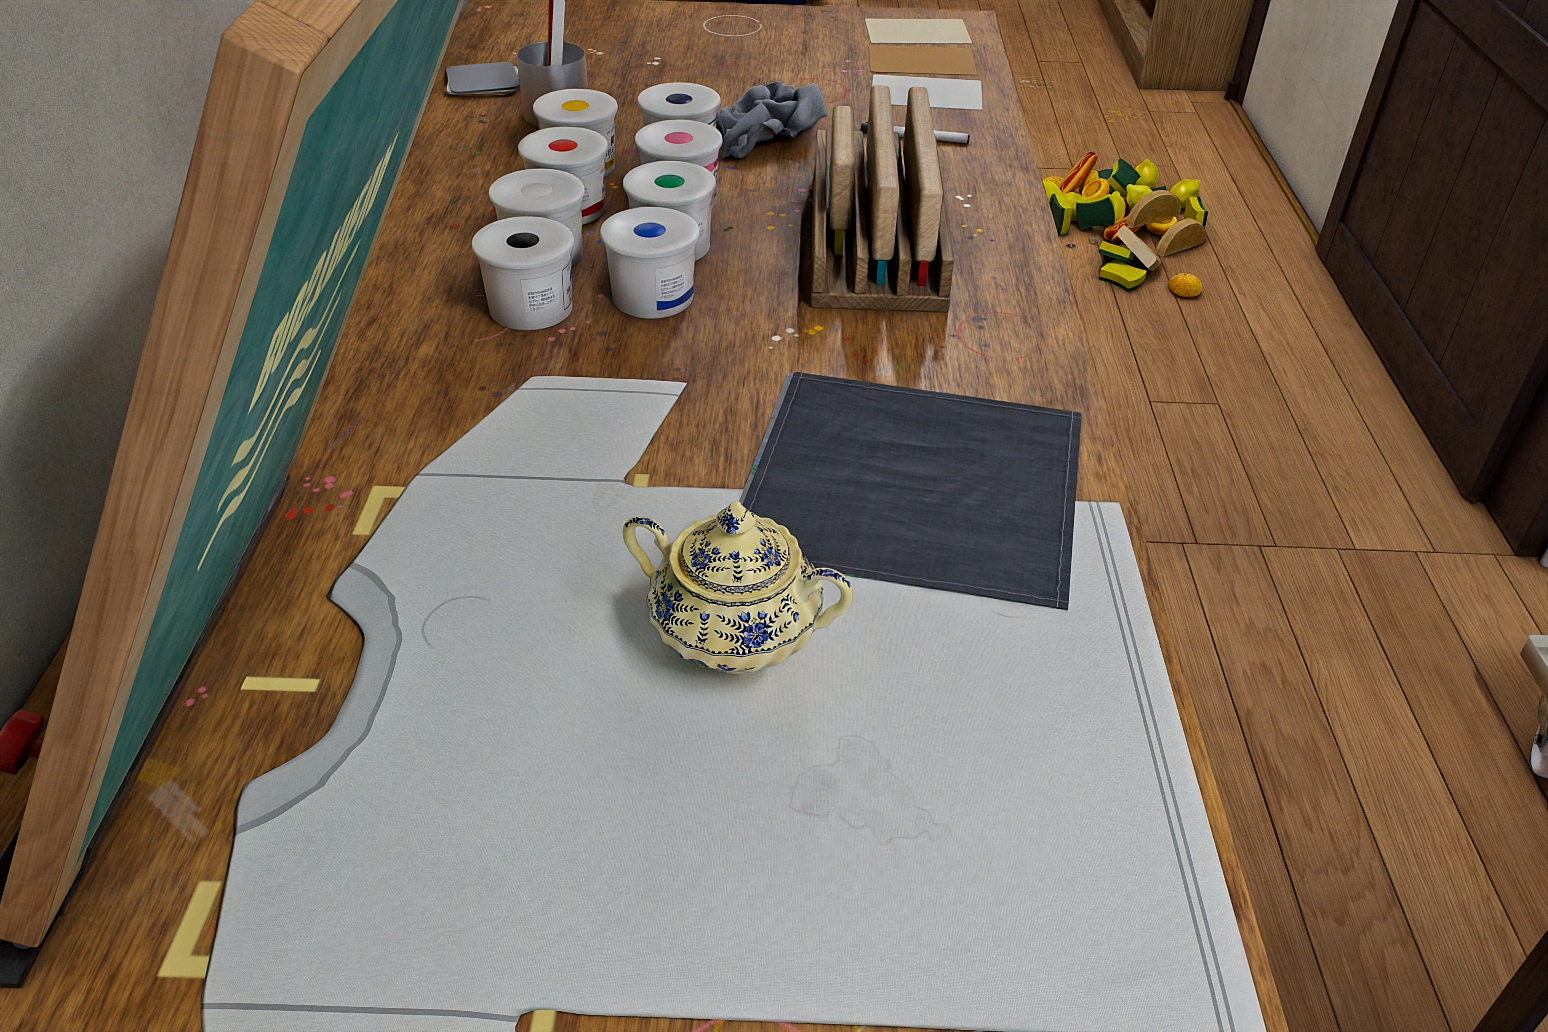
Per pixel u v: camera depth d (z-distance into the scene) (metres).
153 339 0.449
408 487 1.060
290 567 0.985
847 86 1.737
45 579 0.908
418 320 1.260
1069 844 0.802
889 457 1.103
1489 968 1.637
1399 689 1.999
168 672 0.759
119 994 0.717
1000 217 1.454
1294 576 2.193
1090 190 3.174
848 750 0.856
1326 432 2.515
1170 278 2.968
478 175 1.507
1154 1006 0.721
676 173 1.351
